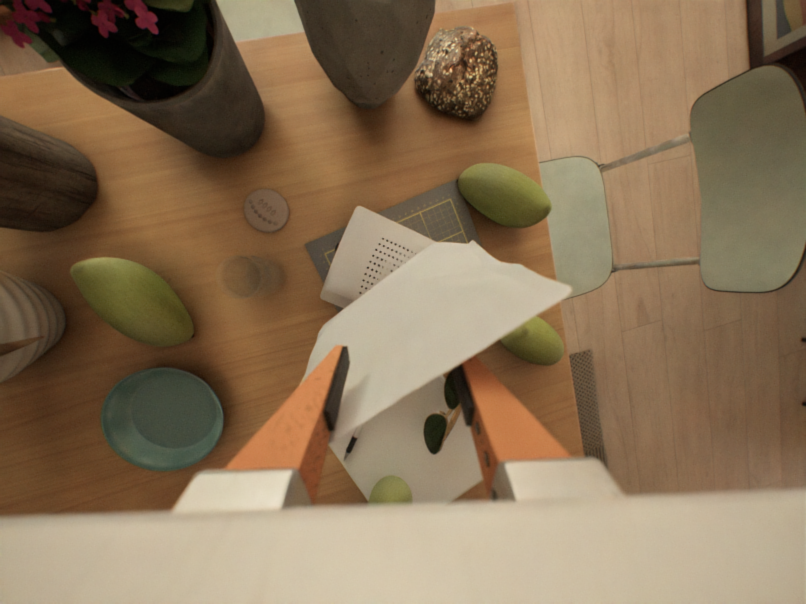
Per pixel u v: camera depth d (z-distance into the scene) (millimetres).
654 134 1223
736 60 1235
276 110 342
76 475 361
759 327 1439
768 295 1421
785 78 392
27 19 153
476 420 77
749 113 439
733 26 1213
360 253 283
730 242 505
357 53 230
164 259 345
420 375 84
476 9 361
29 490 356
